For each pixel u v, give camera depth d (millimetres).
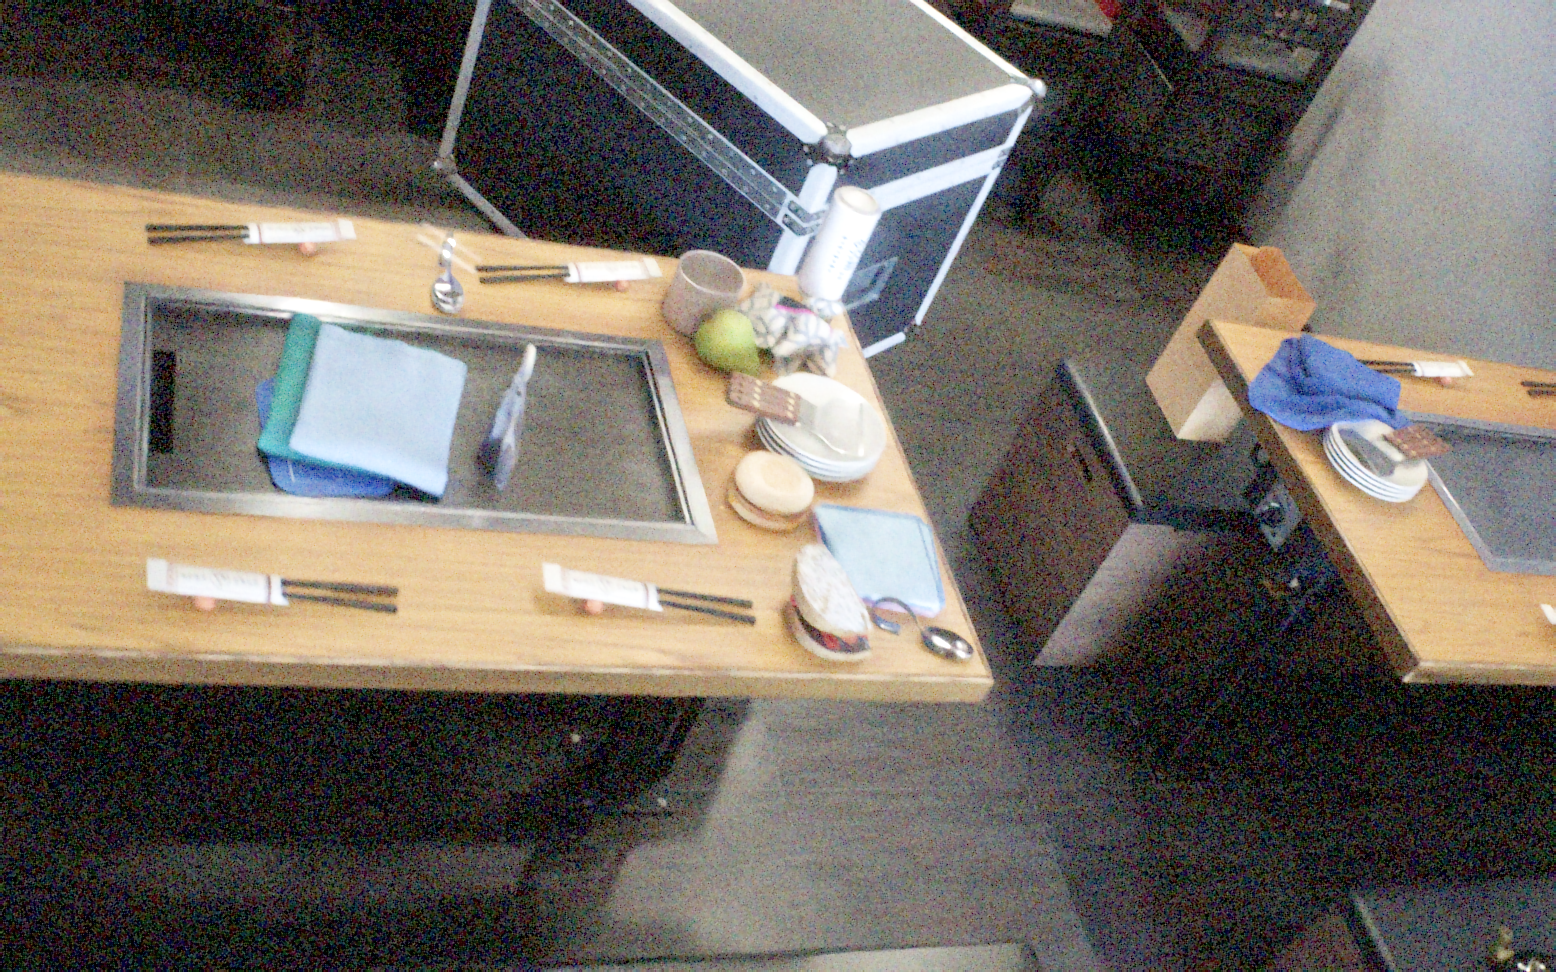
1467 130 3641
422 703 2387
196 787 2156
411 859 2195
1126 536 2684
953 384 3451
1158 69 3983
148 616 1479
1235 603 2917
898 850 2502
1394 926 2145
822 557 1760
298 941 2052
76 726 2156
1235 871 2718
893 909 2418
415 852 2205
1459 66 3673
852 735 2639
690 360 2034
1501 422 2682
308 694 2327
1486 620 2247
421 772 2301
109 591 1484
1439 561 2312
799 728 2610
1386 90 3885
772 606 1774
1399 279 3809
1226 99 4327
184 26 3413
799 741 2591
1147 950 2530
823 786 2541
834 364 2112
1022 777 2704
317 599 1544
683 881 2324
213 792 2160
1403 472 2384
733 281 2085
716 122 2604
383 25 3689
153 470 1623
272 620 1526
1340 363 2519
